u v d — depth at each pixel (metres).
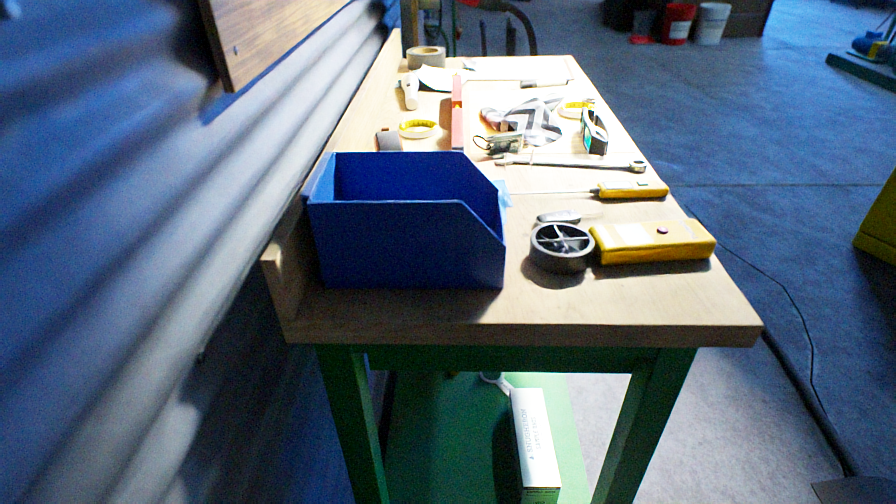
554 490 1.065
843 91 3.868
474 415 1.306
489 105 1.151
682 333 0.549
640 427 0.707
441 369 0.726
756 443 1.399
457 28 5.800
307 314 0.573
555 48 5.292
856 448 1.377
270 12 0.654
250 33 0.593
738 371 1.613
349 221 0.548
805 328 1.769
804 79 4.149
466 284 0.596
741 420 1.462
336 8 0.992
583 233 0.647
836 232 2.259
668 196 0.775
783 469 1.333
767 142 3.108
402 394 1.370
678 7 5.270
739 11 5.301
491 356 0.704
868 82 4.034
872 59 4.178
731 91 3.947
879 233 2.048
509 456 1.206
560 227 0.665
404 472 1.180
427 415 1.311
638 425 0.705
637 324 0.544
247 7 0.585
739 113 3.539
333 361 0.649
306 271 0.610
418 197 0.681
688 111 3.603
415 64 1.395
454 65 1.455
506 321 0.553
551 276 0.617
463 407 1.328
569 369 0.713
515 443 1.172
